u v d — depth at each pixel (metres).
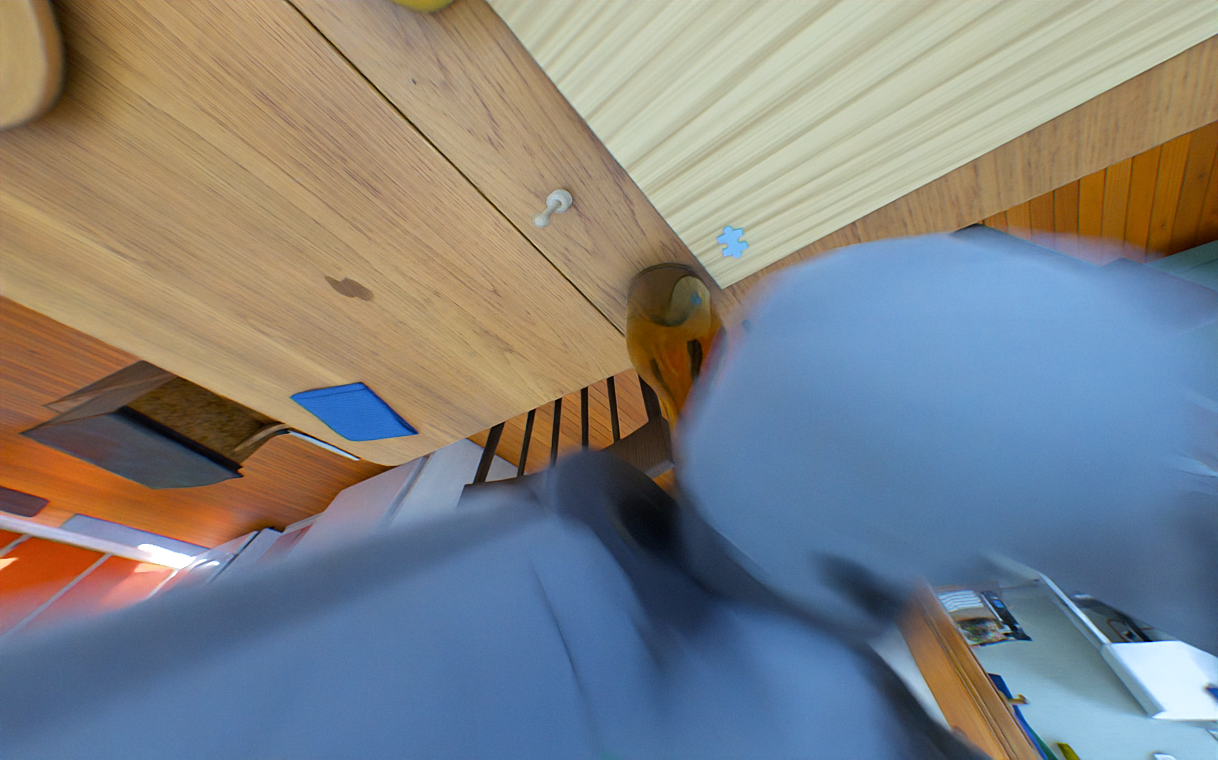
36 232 0.399
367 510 1.655
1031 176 0.320
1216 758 2.108
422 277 0.417
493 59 0.281
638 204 0.351
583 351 0.485
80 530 3.034
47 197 0.371
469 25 0.268
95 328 0.494
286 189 0.355
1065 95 0.277
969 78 0.272
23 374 1.664
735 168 0.321
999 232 0.409
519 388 0.541
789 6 0.250
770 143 0.306
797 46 0.264
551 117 0.305
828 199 0.335
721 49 0.267
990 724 0.812
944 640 0.941
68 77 0.300
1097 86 0.272
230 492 2.424
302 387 0.561
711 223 0.355
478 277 0.414
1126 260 0.316
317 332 0.482
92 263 0.423
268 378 0.550
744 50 0.267
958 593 1.885
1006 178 0.322
